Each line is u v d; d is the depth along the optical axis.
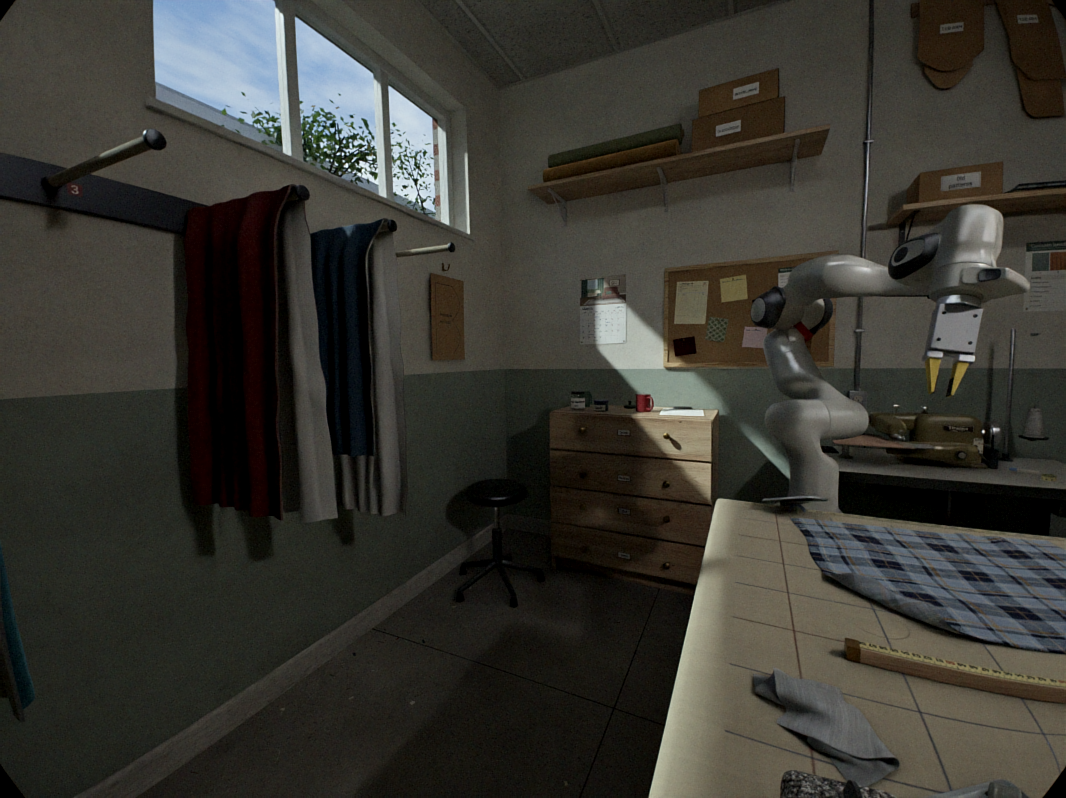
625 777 1.351
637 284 2.744
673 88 2.582
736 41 2.434
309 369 1.301
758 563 0.769
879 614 0.620
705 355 2.597
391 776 1.365
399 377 1.602
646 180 2.581
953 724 0.432
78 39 1.152
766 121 2.158
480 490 2.348
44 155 1.110
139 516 1.309
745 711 0.455
